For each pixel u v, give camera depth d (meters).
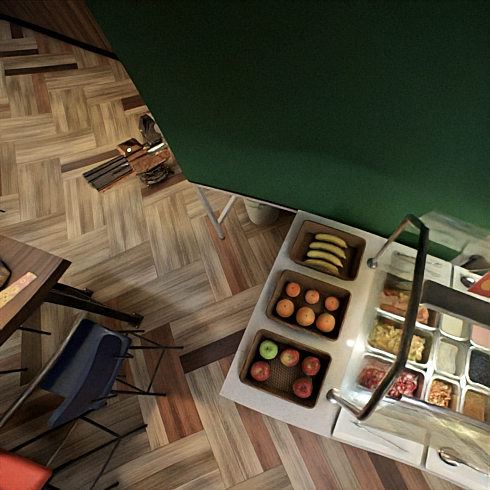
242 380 0.815
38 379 1.443
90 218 2.186
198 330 1.799
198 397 1.628
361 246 1.027
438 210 0.862
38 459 1.481
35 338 1.763
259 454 1.497
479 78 0.483
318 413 0.837
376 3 0.443
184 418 1.573
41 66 3.076
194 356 1.731
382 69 0.523
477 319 0.443
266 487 1.423
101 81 3.010
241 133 0.873
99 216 2.193
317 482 1.433
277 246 2.044
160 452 1.489
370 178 0.864
